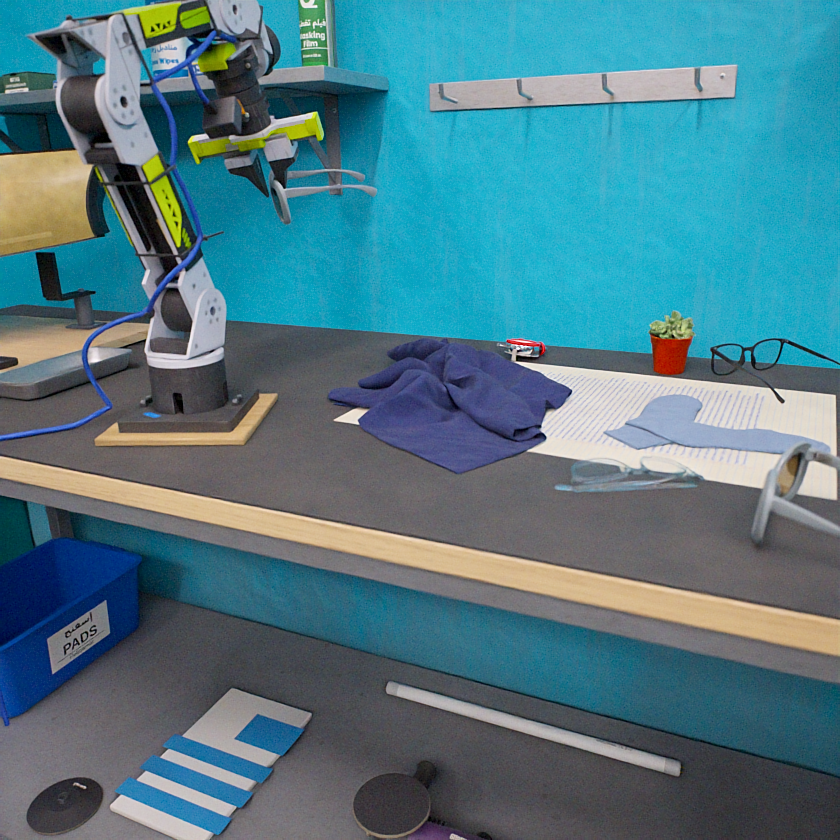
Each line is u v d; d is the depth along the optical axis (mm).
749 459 822
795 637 555
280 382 1151
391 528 685
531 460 833
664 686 1473
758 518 622
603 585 607
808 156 1106
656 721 1504
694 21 1114
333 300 1517
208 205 1572
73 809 1285
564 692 1574
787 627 555
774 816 1258
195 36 944
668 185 1197
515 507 721
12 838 1245
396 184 1386
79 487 841
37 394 1083
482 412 935
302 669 1657
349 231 1455
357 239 1454
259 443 901
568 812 1277
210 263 1616
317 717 1512
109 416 1010
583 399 1039
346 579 1728
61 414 1023
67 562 1890
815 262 1144
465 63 1269
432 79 1300
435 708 1530
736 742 1445
